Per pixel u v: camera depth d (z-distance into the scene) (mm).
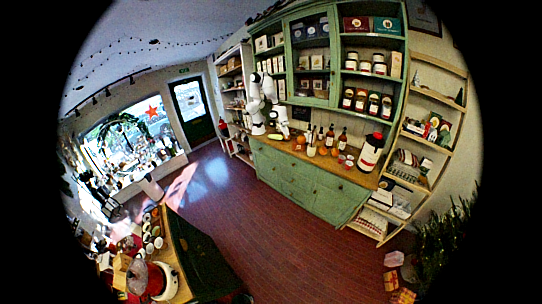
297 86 1022
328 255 752
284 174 1214
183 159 2273
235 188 1692
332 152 814
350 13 337
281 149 1018
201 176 1959
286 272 682
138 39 382
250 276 660
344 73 599
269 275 668
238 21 910
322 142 1037
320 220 1121
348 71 534
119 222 718
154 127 4254
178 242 384
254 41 911
